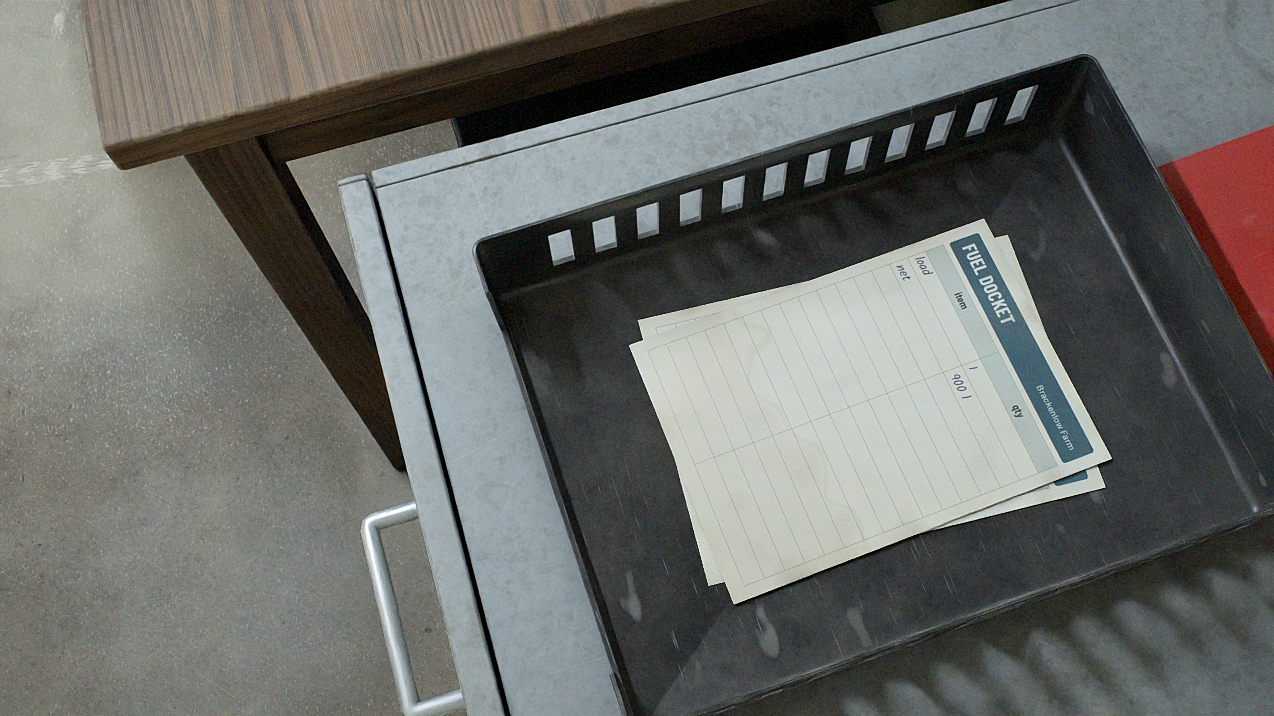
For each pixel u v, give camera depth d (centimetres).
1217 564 64.9
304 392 145.5
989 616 61.0
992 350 68.6
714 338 69.0
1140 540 65.0
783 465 66.5
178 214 153.8
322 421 144.2
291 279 96.2
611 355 69.0
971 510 65.5
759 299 69.8
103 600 137.3
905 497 65.8
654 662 63.2
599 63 84.1
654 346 68.9
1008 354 68.5
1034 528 65.3
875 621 63.7
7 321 149.1
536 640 64.0
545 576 65.2
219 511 140.7
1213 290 63.8
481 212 72.6
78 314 149.3
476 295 70.8
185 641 135.7
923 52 76.0
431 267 71.4
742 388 68.0
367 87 74.1
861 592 64.3
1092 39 76.2
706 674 62.9
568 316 69.8
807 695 62.9
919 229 71.4
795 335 69.0
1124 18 76.7
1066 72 69.1
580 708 62.8
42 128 158.3
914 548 65.0
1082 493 65.9
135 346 147.8
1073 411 67.3
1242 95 74.7
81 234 153.0
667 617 63.9
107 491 141.6
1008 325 69.1
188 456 143.0
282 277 95.5
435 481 66.7
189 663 134.8
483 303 70.6
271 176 83.0
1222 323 63.9
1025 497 65.8
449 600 64.4
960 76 75.4
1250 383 63.1
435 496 66.4
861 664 63.4
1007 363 68.3
